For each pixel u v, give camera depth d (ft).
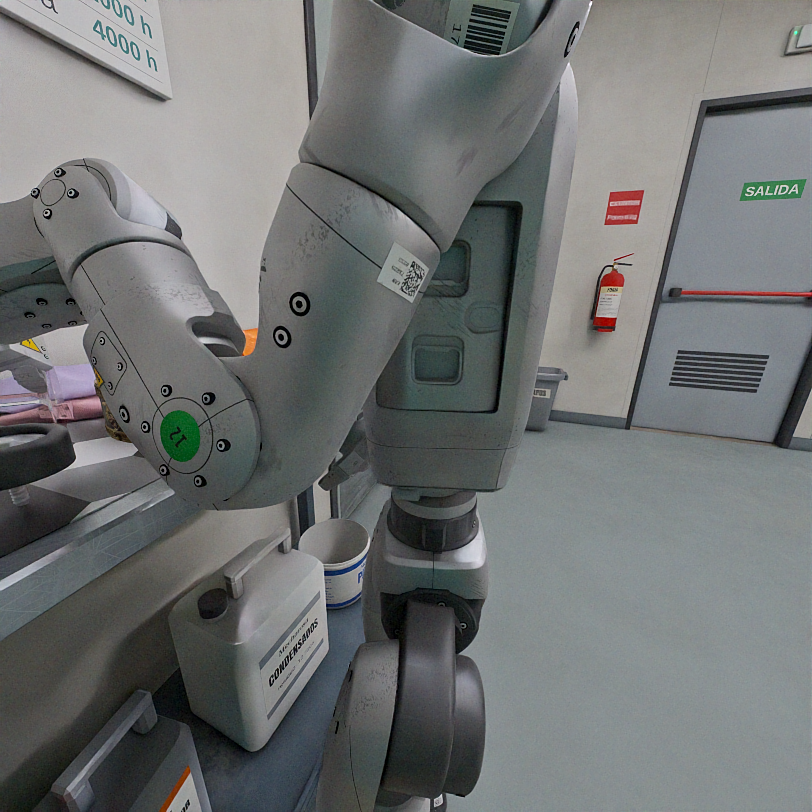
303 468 0.490
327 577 2.941
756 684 3.146
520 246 0.637
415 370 0.771
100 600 2.140
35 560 0.591
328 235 0.387
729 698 3.032
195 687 2.154
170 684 2.491
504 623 3.682
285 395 0.454
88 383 1.357
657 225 7.700
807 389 7.658
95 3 1.726
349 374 0.453
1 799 1.802
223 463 0.457
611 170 7.680
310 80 3.331
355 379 0.463
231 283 2.784
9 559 0.592
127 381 0.489
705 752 2.669
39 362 0.805
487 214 0.637
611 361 8.763
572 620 3.730
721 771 2.564
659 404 8.881
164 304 0.505
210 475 0.462
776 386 8.014
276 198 3.141
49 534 0.653
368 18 0.351
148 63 1.980
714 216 7.511
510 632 3.585
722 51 6.640
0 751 1.774
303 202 0.393
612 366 8.788
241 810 1.896
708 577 4.336
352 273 0.394
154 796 1.447
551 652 3.393
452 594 1.061
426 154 0.370
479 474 0.892
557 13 0.336
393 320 0.451
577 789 2.457
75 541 0.639
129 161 2.002
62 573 0.619
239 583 2.114
